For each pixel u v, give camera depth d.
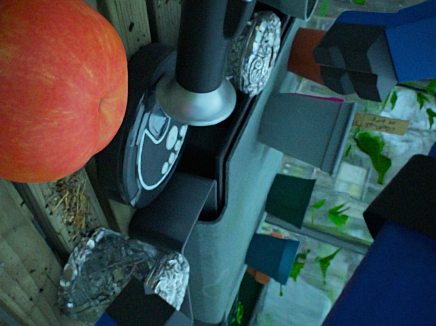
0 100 0.169
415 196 0.075
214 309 0.800
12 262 0.304
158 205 0.491
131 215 0.483
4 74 0.167
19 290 0.322
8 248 0.295
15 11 0.171
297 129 0.591
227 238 0.643
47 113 0.174
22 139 0.174
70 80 0.177
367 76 0.125
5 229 0.287
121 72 0.206
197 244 0.601
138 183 0.392
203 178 0.509
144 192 0.412
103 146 0.219
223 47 0.316
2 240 0.287
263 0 0.489
